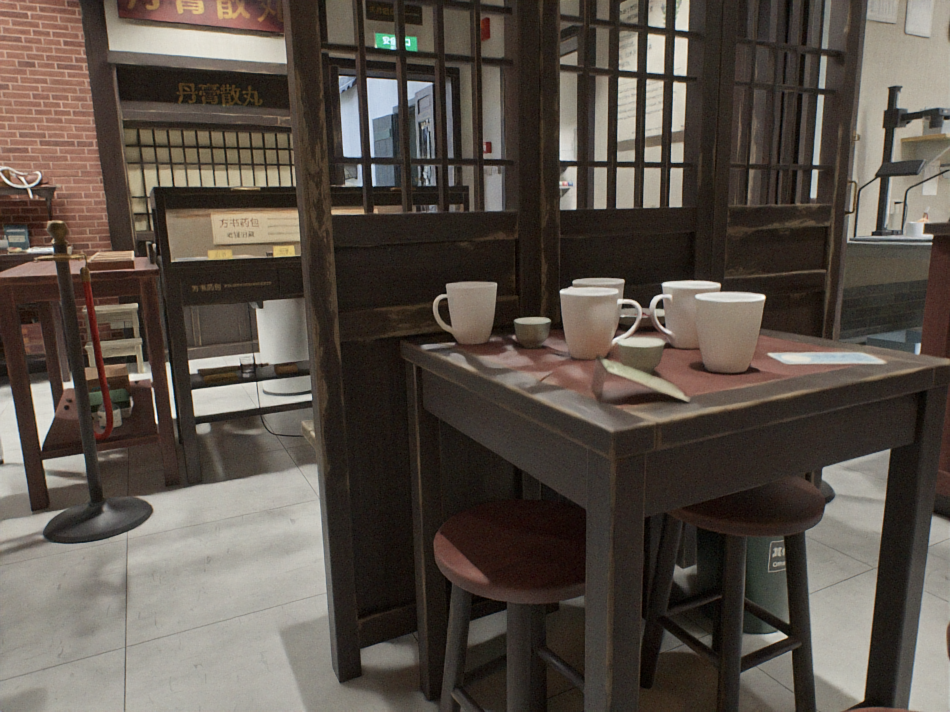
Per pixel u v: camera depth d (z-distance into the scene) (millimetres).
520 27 1323
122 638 1563
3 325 2152
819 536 1966
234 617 1636
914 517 983
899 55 3886
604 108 4097
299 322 3648
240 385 3972
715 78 1566
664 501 761
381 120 7345
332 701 1341
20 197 4250
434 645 1312
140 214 4534
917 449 967
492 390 914
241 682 1403
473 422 1025
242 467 2638
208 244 2860
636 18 3724
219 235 2870
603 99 4096
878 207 3795
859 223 3979
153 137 4489
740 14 3141
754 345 907
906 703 1062
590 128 4236
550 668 1423
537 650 1225
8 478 2584
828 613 1591
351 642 1385
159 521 2176
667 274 1630
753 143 3171
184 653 1503
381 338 1326
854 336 4140
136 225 4547
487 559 988
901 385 899
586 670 790
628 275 1577
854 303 4085
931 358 970
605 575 733
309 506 2262
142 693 1378
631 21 3762
